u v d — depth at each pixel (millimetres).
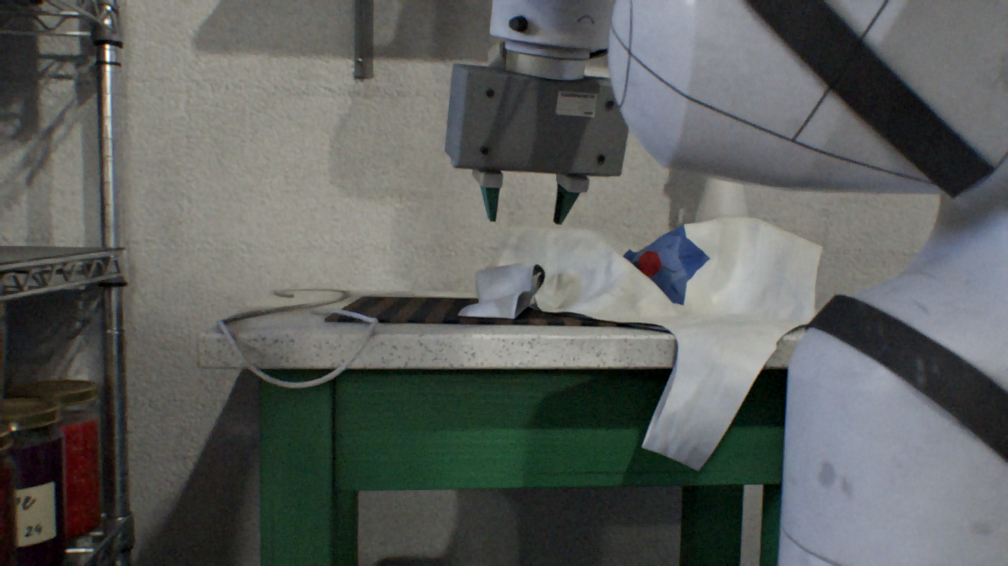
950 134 290
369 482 772
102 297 1021
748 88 286
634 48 303
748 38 279
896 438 299
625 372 788
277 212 1107
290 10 1086
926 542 297
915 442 296
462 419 776
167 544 1131
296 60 1092
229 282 1109
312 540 761
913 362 296
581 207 1149
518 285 863
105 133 999
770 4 272
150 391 1110
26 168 1068
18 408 877
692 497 1085
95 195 1080
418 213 1126
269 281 1114
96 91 1069
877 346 306
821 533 323
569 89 656
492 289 881
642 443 796
